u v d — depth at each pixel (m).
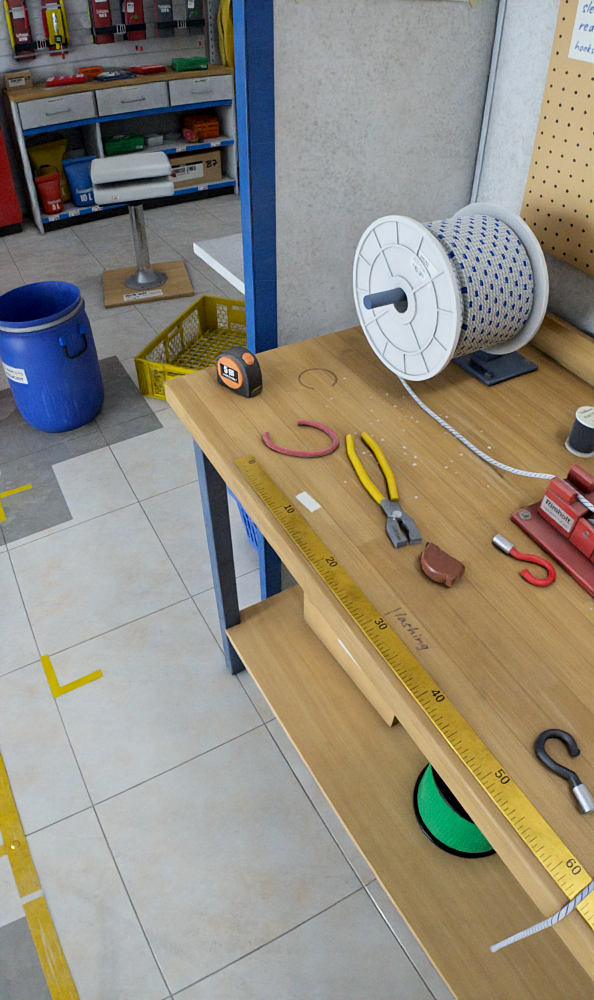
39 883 1.205
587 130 0.816
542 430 0.903
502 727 0.573
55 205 3.764
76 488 2.083
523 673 0.615
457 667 0.621
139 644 1.651
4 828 1.285
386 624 0.656
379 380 0.988
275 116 0.829
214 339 2.773
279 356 1.037
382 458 0.835
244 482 0.815
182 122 4.101
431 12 0.821
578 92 0.799
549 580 0.691
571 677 0.610
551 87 0.834
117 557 1.868
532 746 0.558
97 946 1.123
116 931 1.146
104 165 2.694
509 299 0.823
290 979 1.091
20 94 3.223
